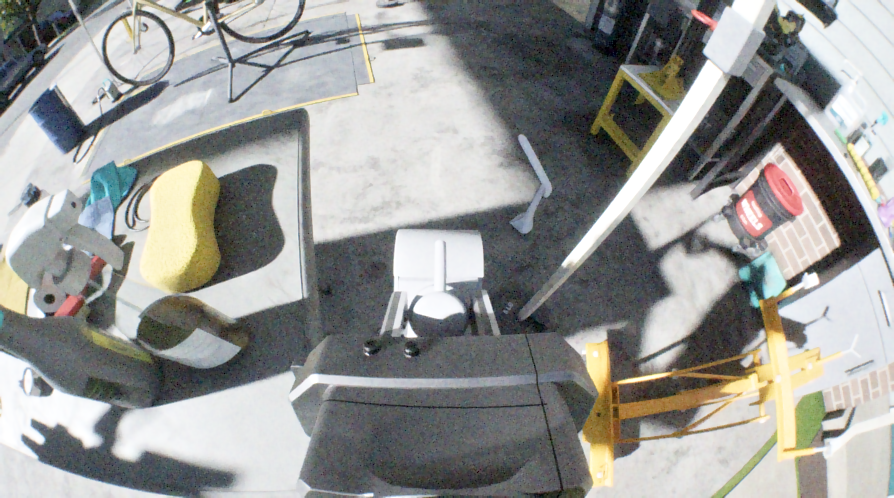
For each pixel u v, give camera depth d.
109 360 0.216
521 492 0.062
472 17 2.370
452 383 0.099
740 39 0.186
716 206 1.423
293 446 0.280
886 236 0.332
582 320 1.110
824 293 0.671
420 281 0.200
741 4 0.165
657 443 0.863
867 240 0.557
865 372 0.386
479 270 0.203
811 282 0.462
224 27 1.677
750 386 0.853
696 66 1.528
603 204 1.380
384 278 1.180
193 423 0.278
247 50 2.113
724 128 1.148
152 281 0.308
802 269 1.058
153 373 0.283
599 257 1.242
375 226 1.289
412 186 1.393
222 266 0.379
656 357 1.029
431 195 1.371
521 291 1.120
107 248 0.138
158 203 0.357
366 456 0.075
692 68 1.568
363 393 0.097
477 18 2.363
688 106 0.298
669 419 0.903
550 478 0.066
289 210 0.425
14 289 0.313
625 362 1.026
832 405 0.709
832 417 0.660
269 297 0.362
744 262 1.244
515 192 1.393
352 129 1.575
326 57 1.967
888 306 0.314
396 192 1.375
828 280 0.668
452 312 0.160
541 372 0.100
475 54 2.004
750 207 1.121
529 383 0.098
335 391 0.097
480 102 1.711
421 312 0.161
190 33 2.536
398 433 0.083
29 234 0.085
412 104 1.684
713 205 1.425
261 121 0.523
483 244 1.260
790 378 0.476
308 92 1.747
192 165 0.391
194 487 0.239
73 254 0.128
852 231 0.683
